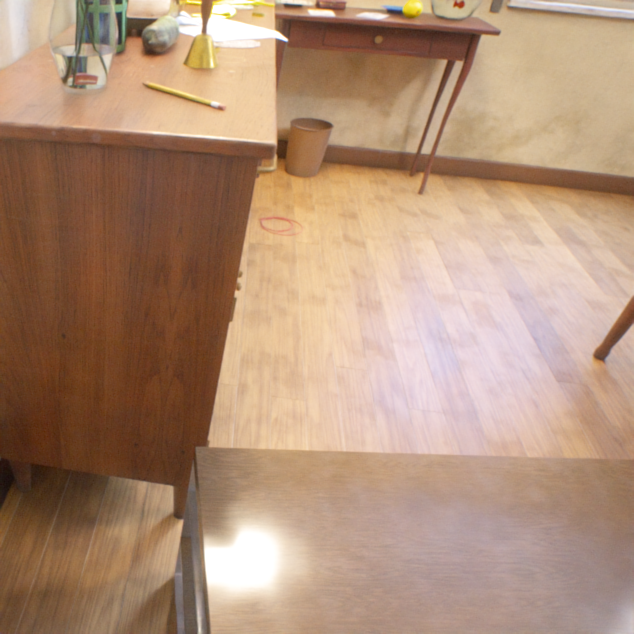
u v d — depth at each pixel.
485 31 2.290
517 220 2.658
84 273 0.915
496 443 1.565
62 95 0.853
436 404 1.681
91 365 1.051
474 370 1.804
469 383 1.755
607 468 0.928
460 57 2.419
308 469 0.920
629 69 2.576
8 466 1.389
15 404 1.167
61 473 1.465
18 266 0.930
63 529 1.339
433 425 1.615
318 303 2.078
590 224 2.653
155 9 1.201
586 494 0.886
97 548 1.302
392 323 1.991
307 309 2.047
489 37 2.615
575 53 2.582
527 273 2.279
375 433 1.588
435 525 0.841
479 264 2.325
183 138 0.722
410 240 2.471
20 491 1.417
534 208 2.770
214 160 0.751
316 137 2.819
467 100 2.818
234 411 1.646
